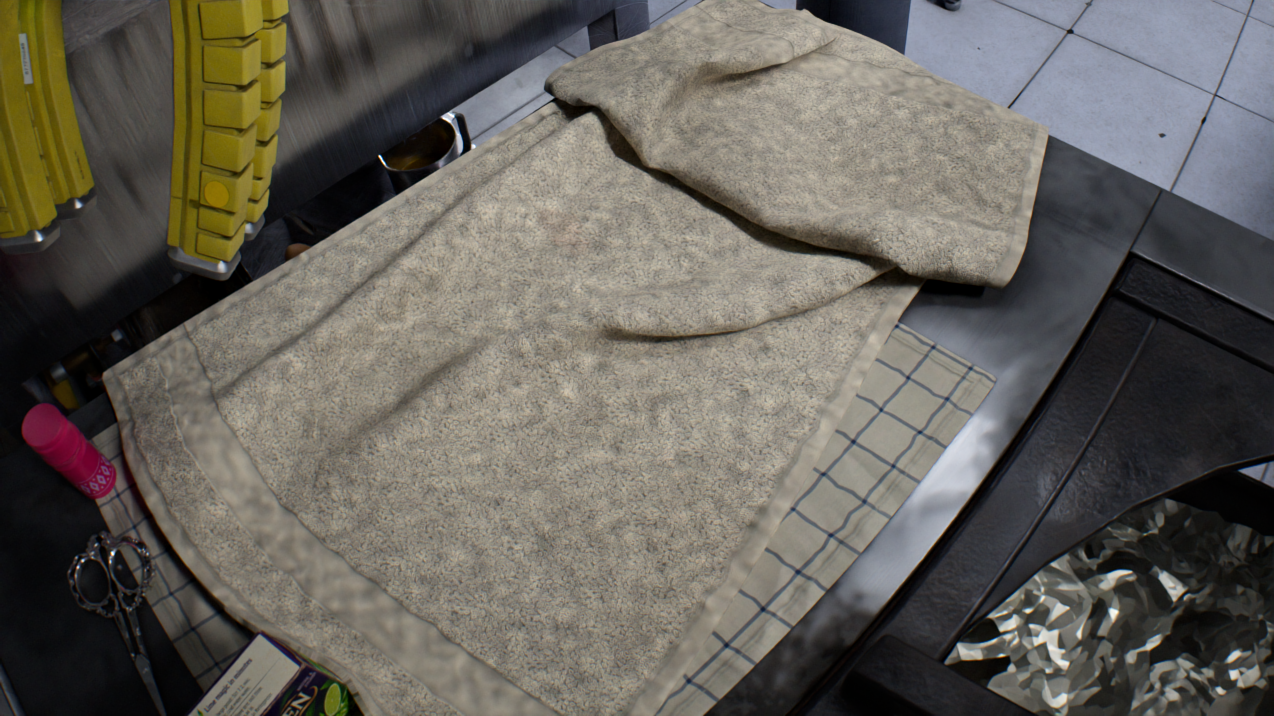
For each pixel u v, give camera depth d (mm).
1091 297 458
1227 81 1478
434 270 484
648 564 346
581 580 339
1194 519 447
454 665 299
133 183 445
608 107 574
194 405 394
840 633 314
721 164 542
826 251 495
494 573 341
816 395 421
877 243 464
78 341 435
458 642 309
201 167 204
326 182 562
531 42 667
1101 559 444
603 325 438
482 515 367
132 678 264
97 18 400
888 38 1097
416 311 473
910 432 401
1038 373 421
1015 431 394
